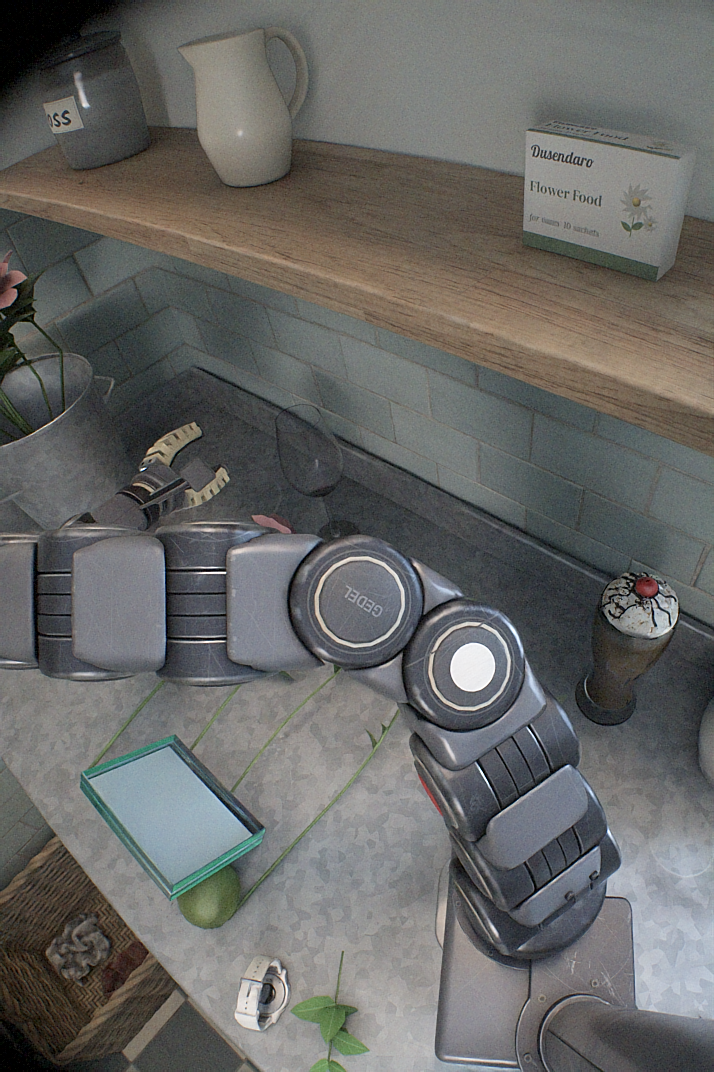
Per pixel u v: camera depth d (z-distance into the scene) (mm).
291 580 231
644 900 565
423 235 384
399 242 378
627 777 644
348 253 371
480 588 812
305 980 530
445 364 667
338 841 613
